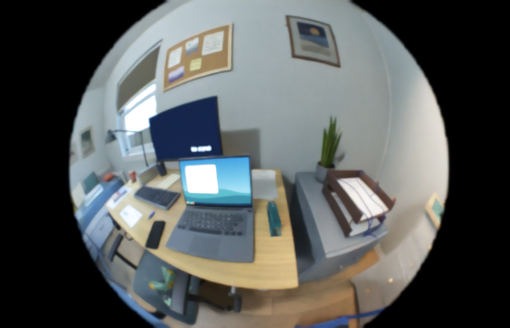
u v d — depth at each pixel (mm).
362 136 659
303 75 538
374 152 696
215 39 415
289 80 565
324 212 458
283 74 550
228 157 418
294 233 743
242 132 738
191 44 412
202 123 490
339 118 633
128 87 516
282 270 231
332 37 323
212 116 474
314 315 253
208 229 350
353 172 521
